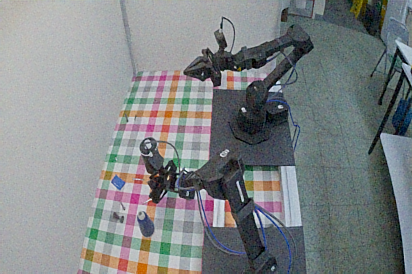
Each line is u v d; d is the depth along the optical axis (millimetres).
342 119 2118
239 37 1244
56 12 617
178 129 1155
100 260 799
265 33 1210
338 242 1452
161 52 1341
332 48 2854
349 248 1408
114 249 829
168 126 1169
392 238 1356
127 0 1136
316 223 1564
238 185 496
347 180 1733
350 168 1795
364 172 1755
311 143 1976
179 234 866
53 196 658
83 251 815
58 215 680
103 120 1050
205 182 490
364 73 2558
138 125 1182
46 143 628
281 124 1081
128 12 1182
